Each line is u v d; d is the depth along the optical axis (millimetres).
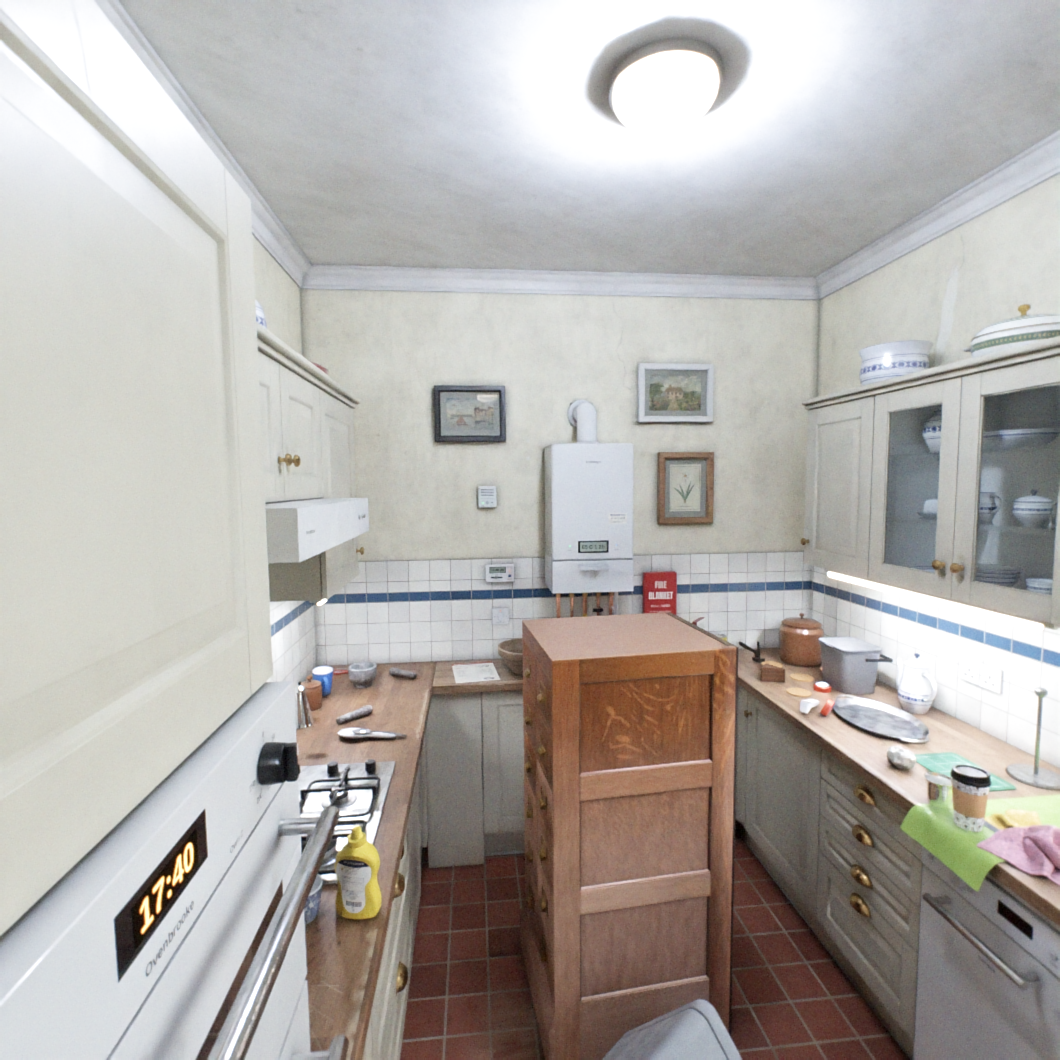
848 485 2391
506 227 2384
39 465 328
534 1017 1993
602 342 3001
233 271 601
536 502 3034
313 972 1108
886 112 1661
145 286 439
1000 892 1421
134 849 377
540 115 1659
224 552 572
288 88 1535
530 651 2060
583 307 2977
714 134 1758
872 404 2237
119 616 400
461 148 1818
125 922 358
